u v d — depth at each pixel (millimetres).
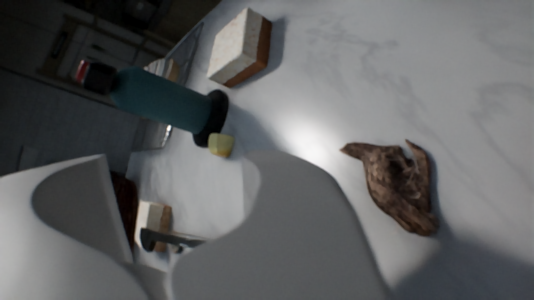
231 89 297
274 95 224
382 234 115
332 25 188
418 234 97
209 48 417
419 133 115
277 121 210
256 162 62
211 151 249
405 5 136
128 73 226
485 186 82
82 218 58
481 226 79
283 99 212
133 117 2264
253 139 231
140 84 231
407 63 129
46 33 1638
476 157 88
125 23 2139
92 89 202
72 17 1759
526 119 73
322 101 176
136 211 514
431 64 116
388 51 141
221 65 255
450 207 93
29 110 1593
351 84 159
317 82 185
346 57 168
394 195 106
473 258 77
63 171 51
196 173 308
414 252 99
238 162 239
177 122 272
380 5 153
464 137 95
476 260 76
